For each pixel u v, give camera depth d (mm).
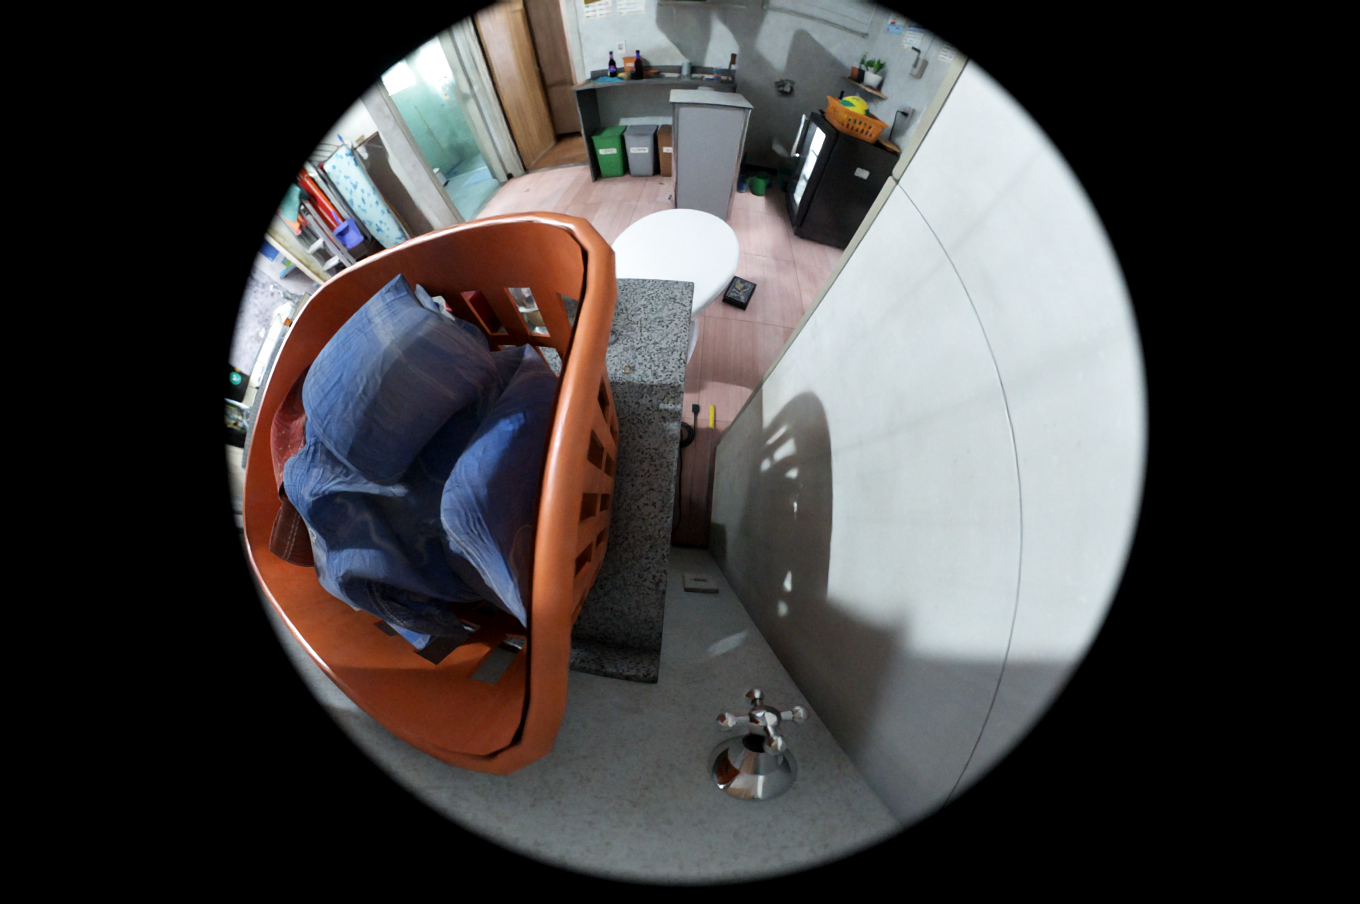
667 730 142
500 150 1614
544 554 81
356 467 90
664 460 333
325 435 74
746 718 115
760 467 479
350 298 156
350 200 665
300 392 119
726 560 667
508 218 131
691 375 1329
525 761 52
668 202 1751
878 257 166
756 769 90
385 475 106
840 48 688
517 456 131
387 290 104
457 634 133
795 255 1625
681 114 877
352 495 101
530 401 143
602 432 203
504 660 188
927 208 104
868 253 179
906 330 145
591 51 879
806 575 250
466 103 988
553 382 161
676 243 871
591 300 109
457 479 111
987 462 83
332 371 77
